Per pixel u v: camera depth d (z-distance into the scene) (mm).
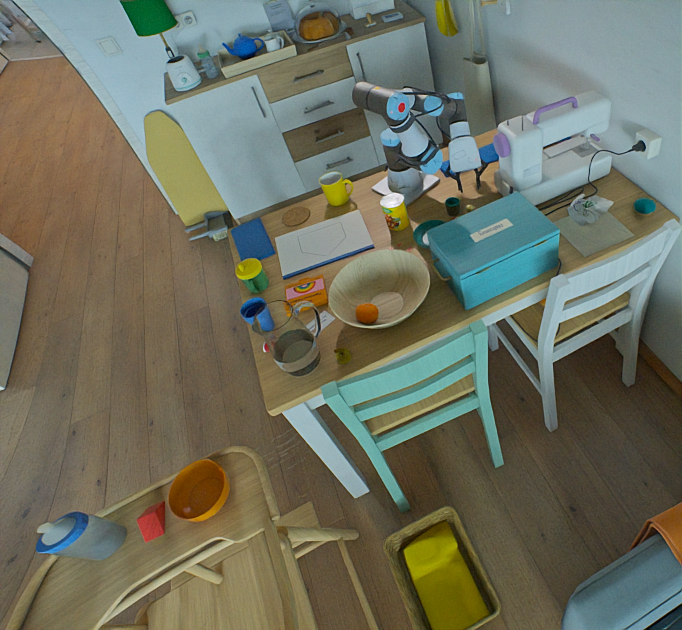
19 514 1867
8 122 4400
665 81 1318
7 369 2342
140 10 2177
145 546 1000
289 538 1195
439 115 1518
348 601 1526
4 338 2424
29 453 2033
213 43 2581
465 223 1363
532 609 1456
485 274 1271
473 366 1315
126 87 2519
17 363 2386
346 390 1111
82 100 4643
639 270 1445
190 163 2817
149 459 1944
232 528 1007
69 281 2777
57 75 5164
